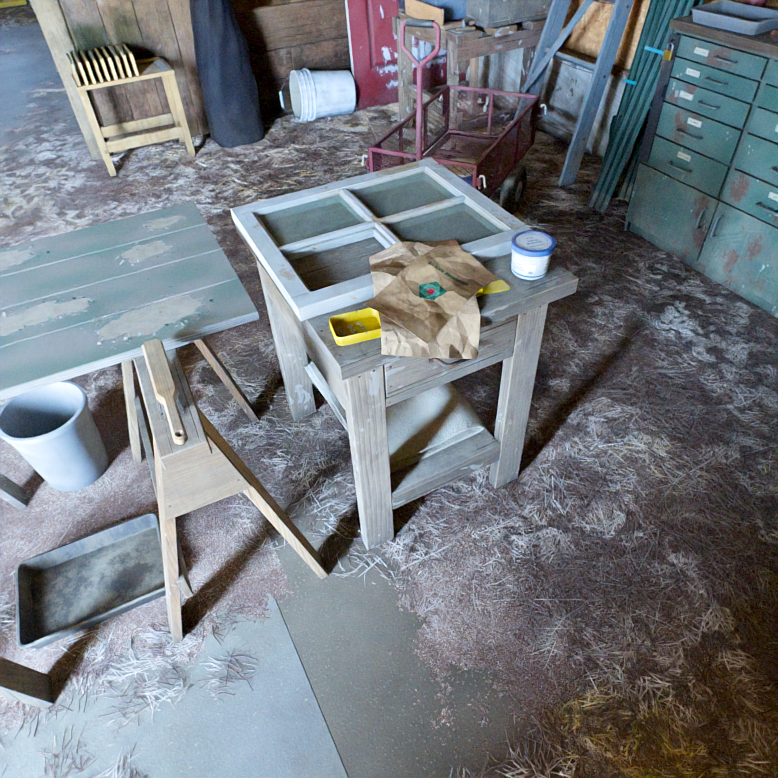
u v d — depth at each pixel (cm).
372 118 420.4
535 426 208.5
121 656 156.5
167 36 367.6
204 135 411.1
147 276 142.5
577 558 171.3
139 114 386.1
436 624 159.5
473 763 136.0
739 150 234.4
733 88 226.8
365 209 158.1
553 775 133.7
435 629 158.5
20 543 182.6
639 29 310.8
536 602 162.9
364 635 158.1
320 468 198.8
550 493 187.9
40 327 129.5
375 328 126.2
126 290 138.5
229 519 186.0
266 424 214.7
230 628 160.9
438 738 139.9
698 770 133.3
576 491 188.1
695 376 223.8
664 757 135.2
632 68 294.4
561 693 145.9
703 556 170.2
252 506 188.9
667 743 137.2
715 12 238.5
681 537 175.3
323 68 432.2
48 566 175.8
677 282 267.5
